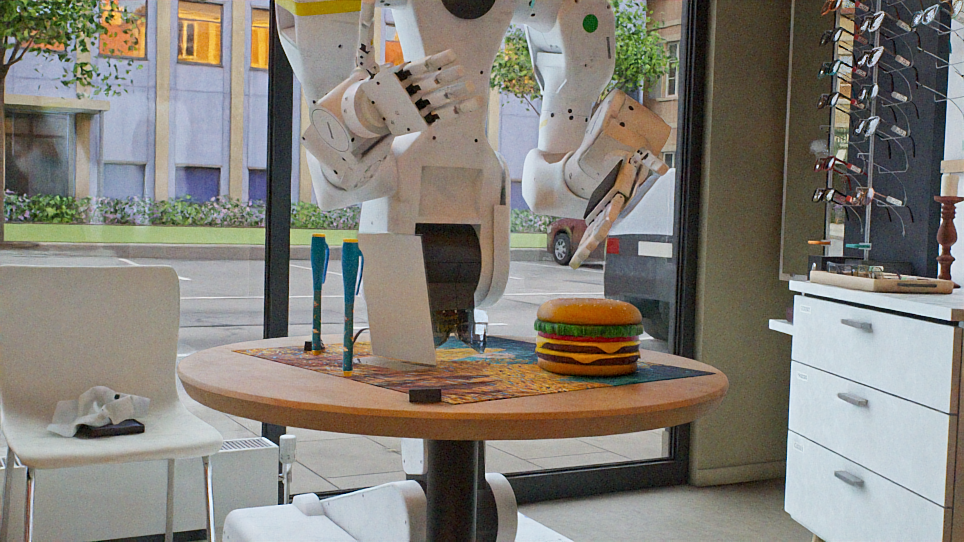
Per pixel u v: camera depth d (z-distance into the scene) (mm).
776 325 3509
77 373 2568
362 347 1448
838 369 2684
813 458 2813
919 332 2314
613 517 3492
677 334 3914
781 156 4006
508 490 1818
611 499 3709
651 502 3687
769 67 3951
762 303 4008
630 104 1535
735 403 3978
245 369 1236
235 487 2922
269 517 2023
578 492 3732
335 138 1440
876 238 3354
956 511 2208
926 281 2580
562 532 3312
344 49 1695
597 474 3764
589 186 1695
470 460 1322
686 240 3883
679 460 3930
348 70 1739
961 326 2195
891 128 3090
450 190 1837
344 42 1689
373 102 1362
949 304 2266
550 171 1806
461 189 1845
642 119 1531
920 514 2294
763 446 4056
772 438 4075
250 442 3043
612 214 1383
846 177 3562
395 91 1315
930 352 2269
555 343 1250
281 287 3189
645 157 1414
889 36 3302
